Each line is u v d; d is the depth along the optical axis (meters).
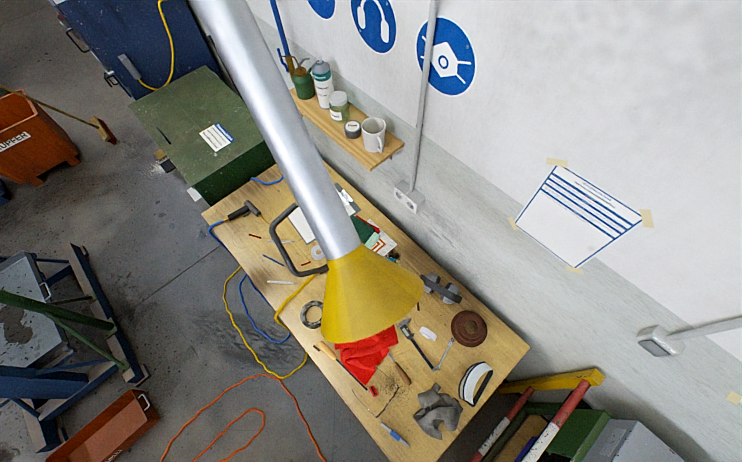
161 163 3.025
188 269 2.508
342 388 1.299
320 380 2.090
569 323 1.100
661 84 0.511
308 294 1.491
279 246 0.697
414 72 0.913
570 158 0.711
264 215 1.708
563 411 1.088
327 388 2.066
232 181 1.925
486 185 0.981
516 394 1.986
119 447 1.868
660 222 0.648
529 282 1.129
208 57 2.317
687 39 0.457
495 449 1.686
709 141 0.509
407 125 1.098
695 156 0.536
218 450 1.934
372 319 0.652
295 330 1.416
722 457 0.939
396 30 0.864
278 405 2.033
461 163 1.006
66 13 1.698
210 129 1.943
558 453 1.154
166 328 2.297
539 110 0.696
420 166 1.197
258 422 1.994
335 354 1.361
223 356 2.189
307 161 0.650
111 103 3.483
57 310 1.803
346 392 1.291
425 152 1.116
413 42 0.847
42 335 1.877
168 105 2.064
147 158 3.079
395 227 1.637
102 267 2.551
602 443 1.036
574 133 0.669
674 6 0.447
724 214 0.556
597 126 0.625
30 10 4.501
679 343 0.785
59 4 1.660
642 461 0.934
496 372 1.300
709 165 0.529
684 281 0.688
